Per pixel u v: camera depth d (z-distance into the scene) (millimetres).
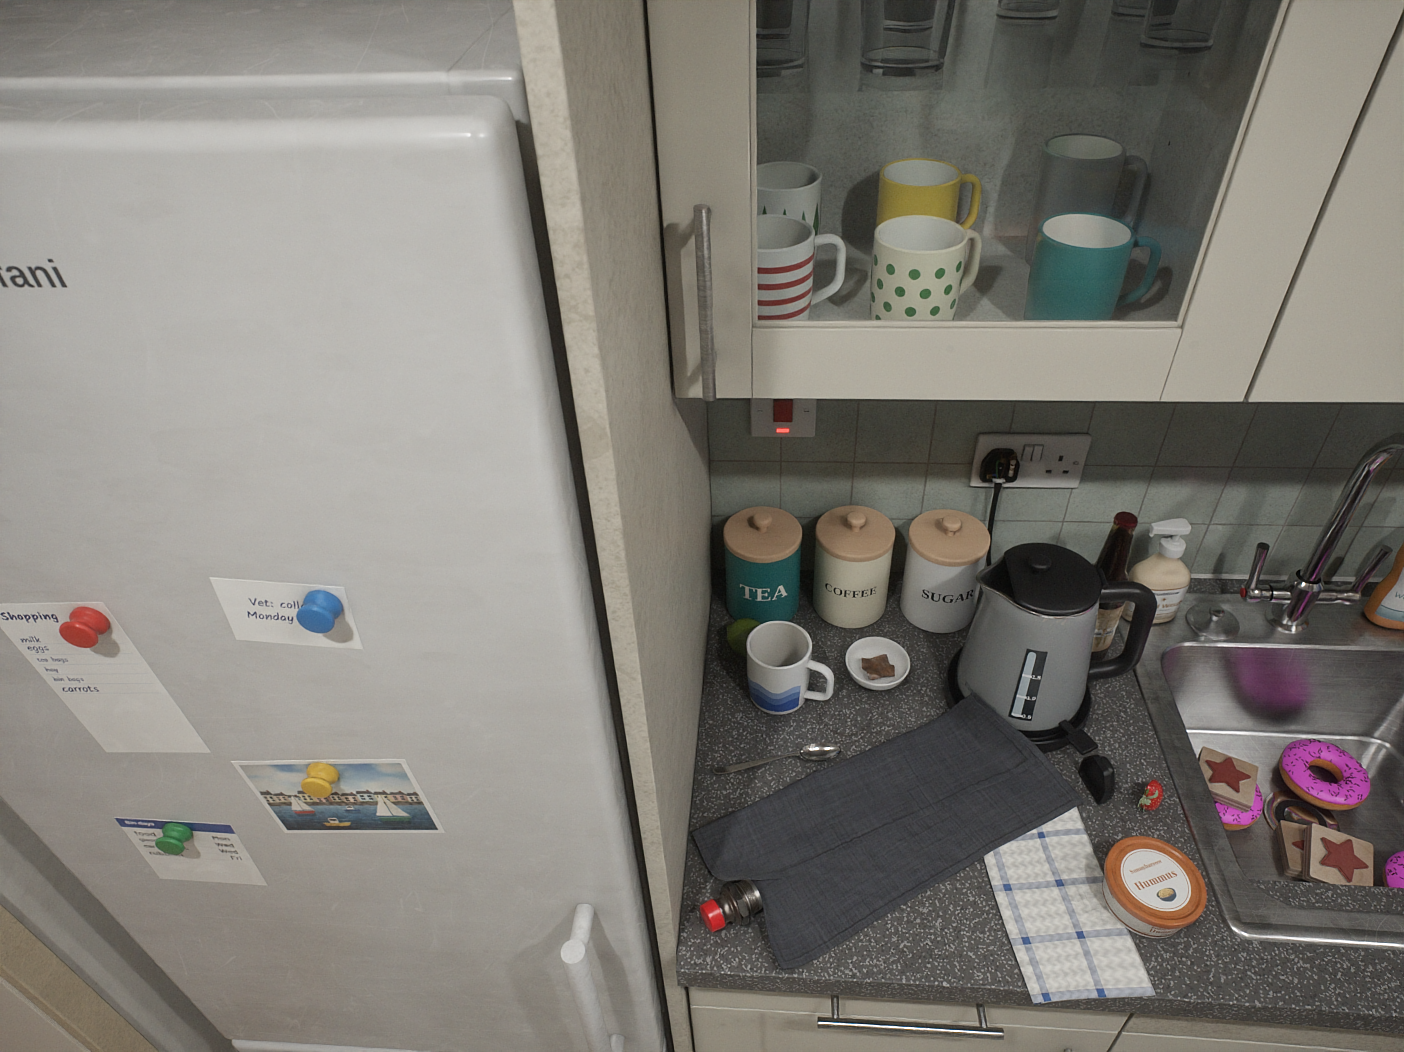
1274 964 940
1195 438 1209
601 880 830
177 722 720
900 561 1387
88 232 456
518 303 468
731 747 1169
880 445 1255
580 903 861
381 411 513
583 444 555
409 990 1019
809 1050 1170
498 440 520
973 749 1148
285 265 460
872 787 1113
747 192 719
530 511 552
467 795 757
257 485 555
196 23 561
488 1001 1022
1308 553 1319
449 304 467
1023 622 1048
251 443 535
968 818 1074
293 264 459
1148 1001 925
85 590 629
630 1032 1049
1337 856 1154
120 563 609
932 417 1219
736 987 975
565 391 573
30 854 1009
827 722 1192
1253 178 684
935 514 1277
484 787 747
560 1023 1047
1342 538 1297
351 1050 1158
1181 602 1275
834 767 1127
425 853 823
